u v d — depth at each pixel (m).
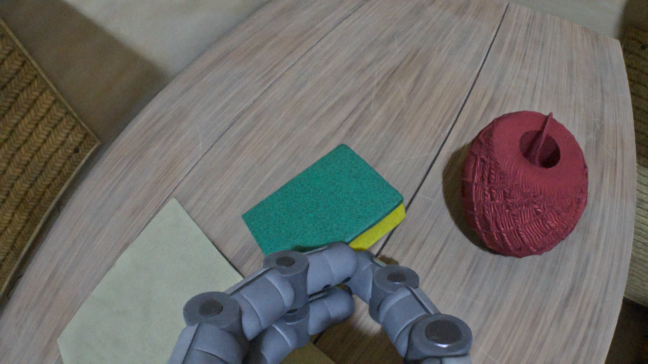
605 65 0.207
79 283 0.224
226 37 0.410
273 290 0.095
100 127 0.326
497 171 0.121
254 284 0.094
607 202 0.144
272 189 0.226
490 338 0.131
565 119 0.190
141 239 0.231
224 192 0.236
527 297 0.136
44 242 0.280
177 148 0.287
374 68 0.275
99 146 0.334
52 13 0.211
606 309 0.111
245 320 0.084
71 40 0.246
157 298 0.195
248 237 0.208
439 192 0.189
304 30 0.354
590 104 0.189
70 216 0.288
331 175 0.189
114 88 0.323
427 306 0.097
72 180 0.306
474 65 0.247
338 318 0.120
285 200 0.188
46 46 0.222
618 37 0.254
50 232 0.286
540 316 0.127
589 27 0.282
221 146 0.268
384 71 0.270
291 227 0.176
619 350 0.529
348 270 0.114
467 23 0.289
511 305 0.137
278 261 0.107
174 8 0.342
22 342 0.197
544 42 0.245
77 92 0.281
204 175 0.254
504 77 0.230
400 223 0.185
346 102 0.258
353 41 0.312
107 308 0.199
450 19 0.300
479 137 0.139
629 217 0.132
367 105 0.249
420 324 0.088
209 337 0.070
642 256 0.449
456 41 0.273
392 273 0.116
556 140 0.116
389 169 0.209
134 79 0.342
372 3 0.360
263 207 0.189
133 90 0.348
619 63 0.203
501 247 0.132
